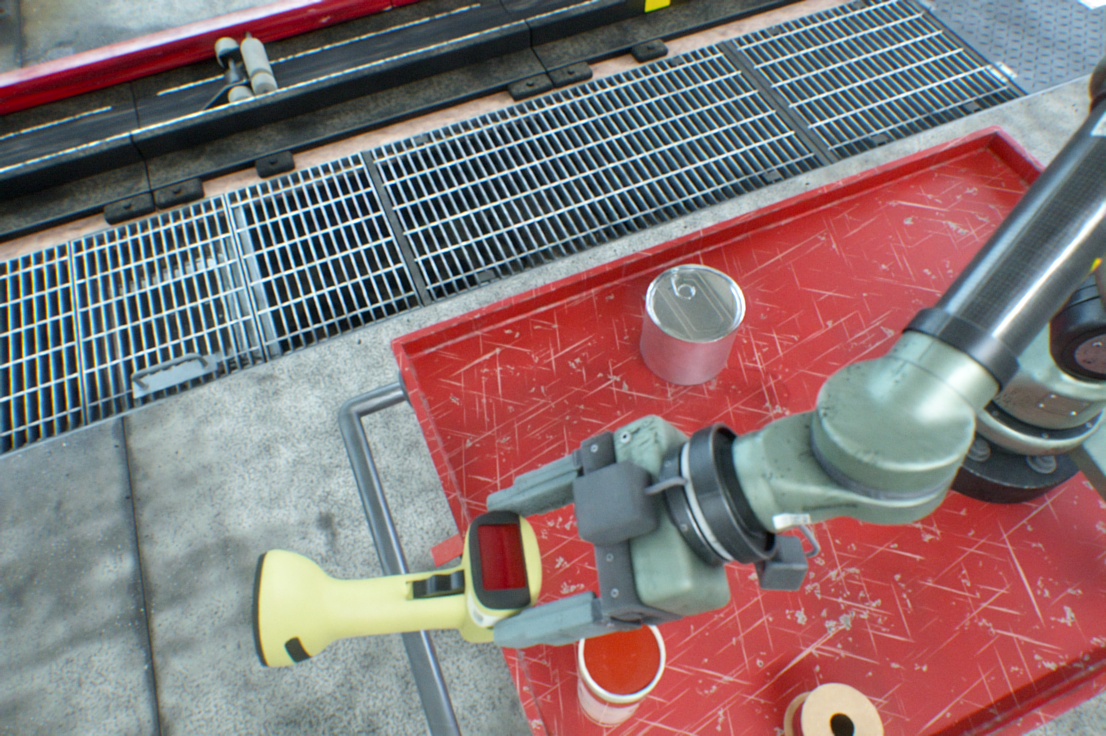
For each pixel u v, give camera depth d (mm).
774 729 613
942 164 947
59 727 1312
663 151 2045
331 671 1345
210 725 1305
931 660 637
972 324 288
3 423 1660
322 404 1642
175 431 1620
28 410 1666
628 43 2236
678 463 339
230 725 1304
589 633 372
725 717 619
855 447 287
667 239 1860
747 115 2113
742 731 613
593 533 336
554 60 2206
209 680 1345
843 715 577
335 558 1456
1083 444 642
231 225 1958
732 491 326
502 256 1864
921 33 2283
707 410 773
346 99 2130
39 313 1824
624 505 330
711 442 331
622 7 2253
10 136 2111
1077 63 2159
